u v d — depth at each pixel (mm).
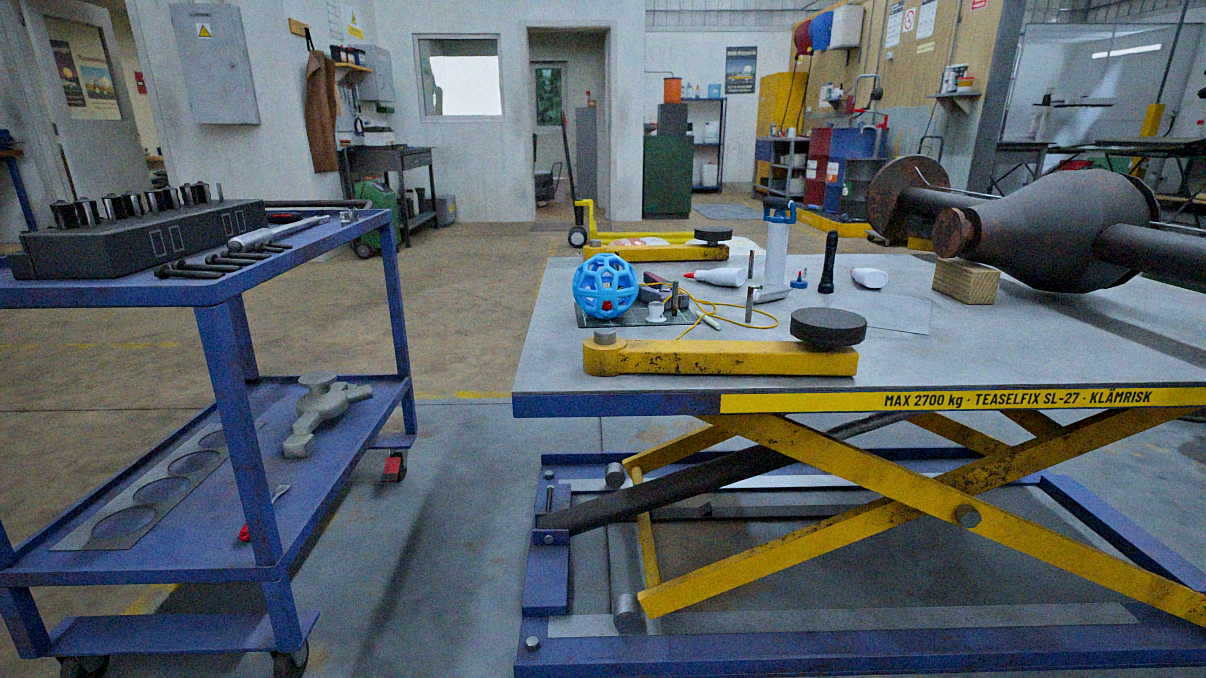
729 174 10018
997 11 4693
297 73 4508
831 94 7626
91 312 3572
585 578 1438
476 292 3965
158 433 2138
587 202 5294
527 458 1963
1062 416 2228
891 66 6317
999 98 4818
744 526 1623
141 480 1307
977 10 4931
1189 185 7762
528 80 6480
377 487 1808
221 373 899
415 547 1548
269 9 4303
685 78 9496
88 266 971
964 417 2224
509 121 6610
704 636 1257
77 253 964
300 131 4587
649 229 6401
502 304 3690
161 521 1174
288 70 4441
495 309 3588
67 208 993
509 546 1550
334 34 5184
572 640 1249
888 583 1417
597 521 1475
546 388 873
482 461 1947
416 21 6254
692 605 1355
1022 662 1178
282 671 1123
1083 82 7723
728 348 908
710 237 1652
